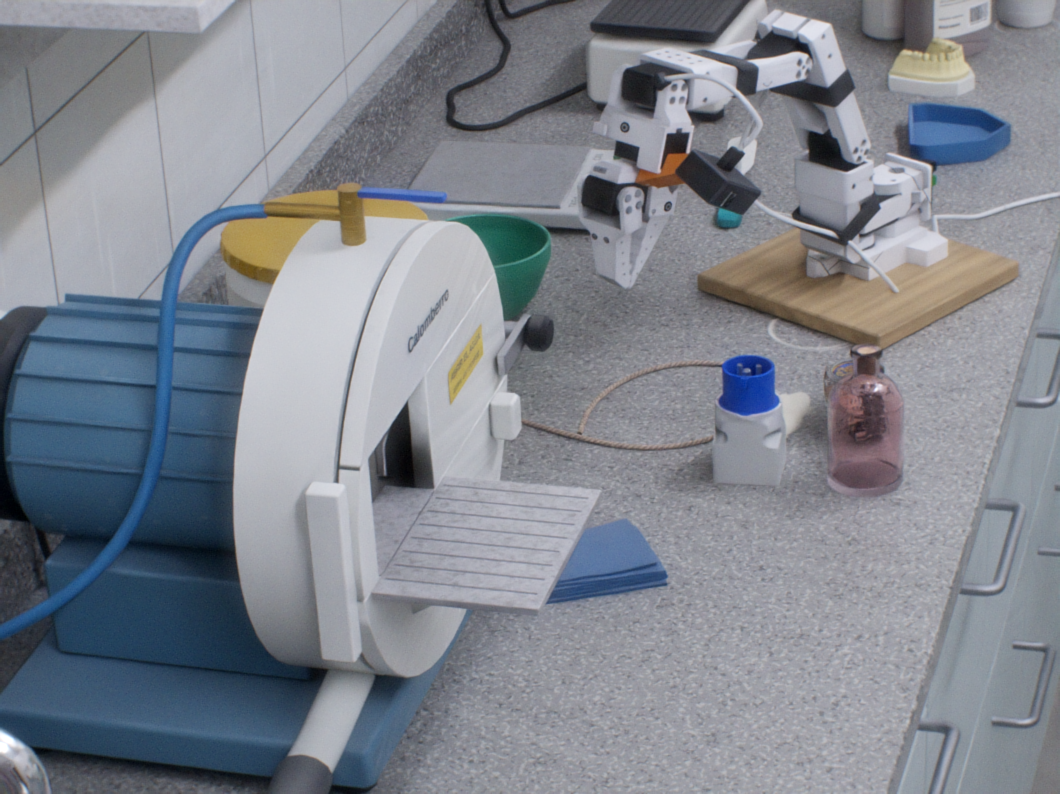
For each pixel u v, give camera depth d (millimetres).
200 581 1819
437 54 2786
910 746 1867
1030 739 2991
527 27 2945
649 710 1877
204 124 2303
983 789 2586
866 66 2821
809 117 2298
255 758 1794
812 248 2366
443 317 1792
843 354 2296
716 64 2140
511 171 2569
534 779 1815
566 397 2252
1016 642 2694
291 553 1693
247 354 1772
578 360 2305
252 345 1782
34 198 2018
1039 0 2876
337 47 2581
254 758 1794
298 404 1679
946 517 2072
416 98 2739
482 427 1897
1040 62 2816
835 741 1838
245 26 2364
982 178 2580
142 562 1837
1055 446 2905
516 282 2325
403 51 2716
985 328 2326
